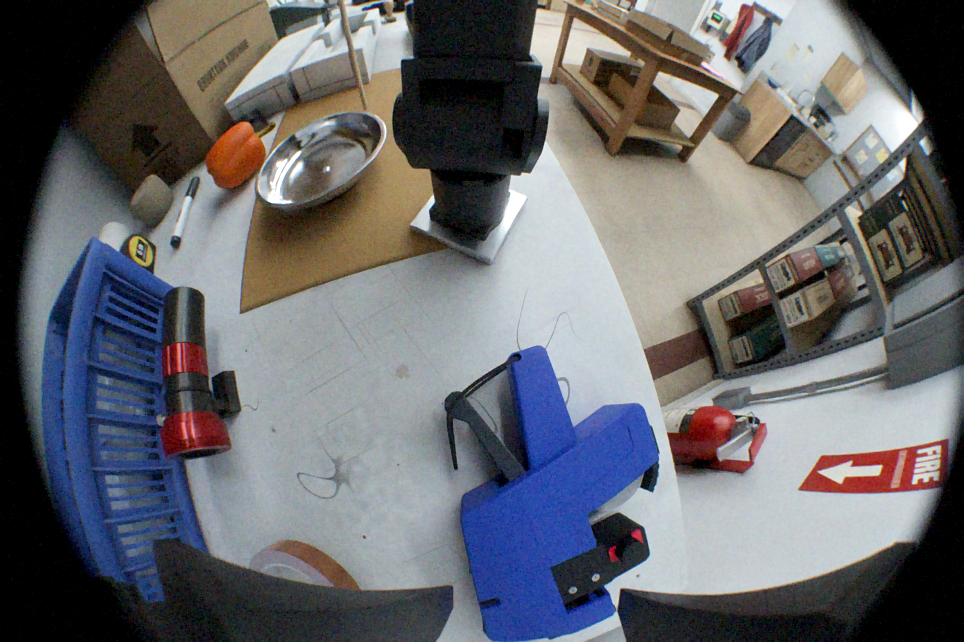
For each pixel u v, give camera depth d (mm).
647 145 1674
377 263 222
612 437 154
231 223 226
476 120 107
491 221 214
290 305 205
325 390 189
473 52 80
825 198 1920
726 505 267
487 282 225
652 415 202
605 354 215
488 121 107
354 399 189
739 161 1901
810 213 1979
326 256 221
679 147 1746
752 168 1922
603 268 238
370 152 242
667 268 1328
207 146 244
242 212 231
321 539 152
